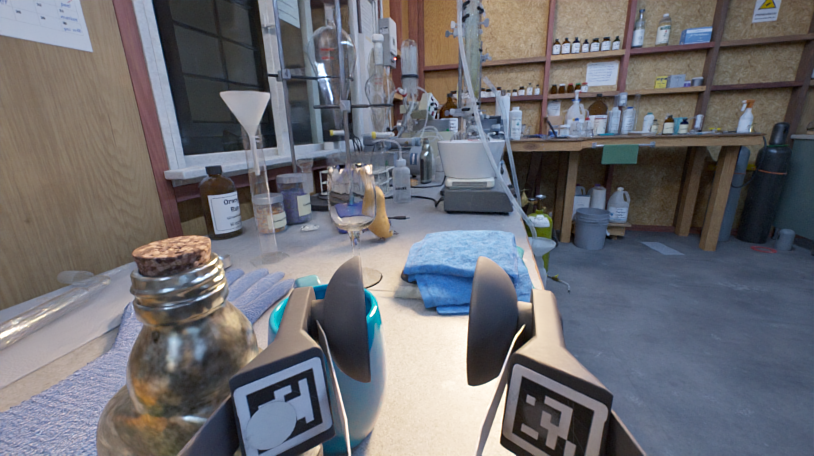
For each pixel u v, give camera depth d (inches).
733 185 98.76
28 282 20.44
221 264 4.61
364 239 27.90
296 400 2.81
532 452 2.70
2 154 19.15
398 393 11.47
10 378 12.64
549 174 122.57
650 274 82.71
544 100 113.49
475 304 3.38
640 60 106.27
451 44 119.84
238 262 23.69
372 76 72.90
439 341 14.21
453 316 16.07
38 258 20.84
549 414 2.60
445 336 14.54
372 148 60.39
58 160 21.60
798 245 98.88
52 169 21.32
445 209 35.16
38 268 20.86
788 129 93.58
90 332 15.47
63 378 12.71
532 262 22.17
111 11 24.21
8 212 19.47
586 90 110.19
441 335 14.62
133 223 26.25
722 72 101.65
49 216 21.27
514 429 2.79
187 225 34.72
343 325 3.46
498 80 118.82
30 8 20.03
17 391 12.13
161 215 28.45
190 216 35.02
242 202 42.26
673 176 112.25
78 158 22.62
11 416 10.45
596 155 116.77
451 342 14.12
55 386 11.66
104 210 24.26
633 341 57.52
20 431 9.96
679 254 94.47
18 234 19.92
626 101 105.73
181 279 4.03
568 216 104.54
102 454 4.55
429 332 14.86
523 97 114.98
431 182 56.84
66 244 22.18
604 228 98.03
